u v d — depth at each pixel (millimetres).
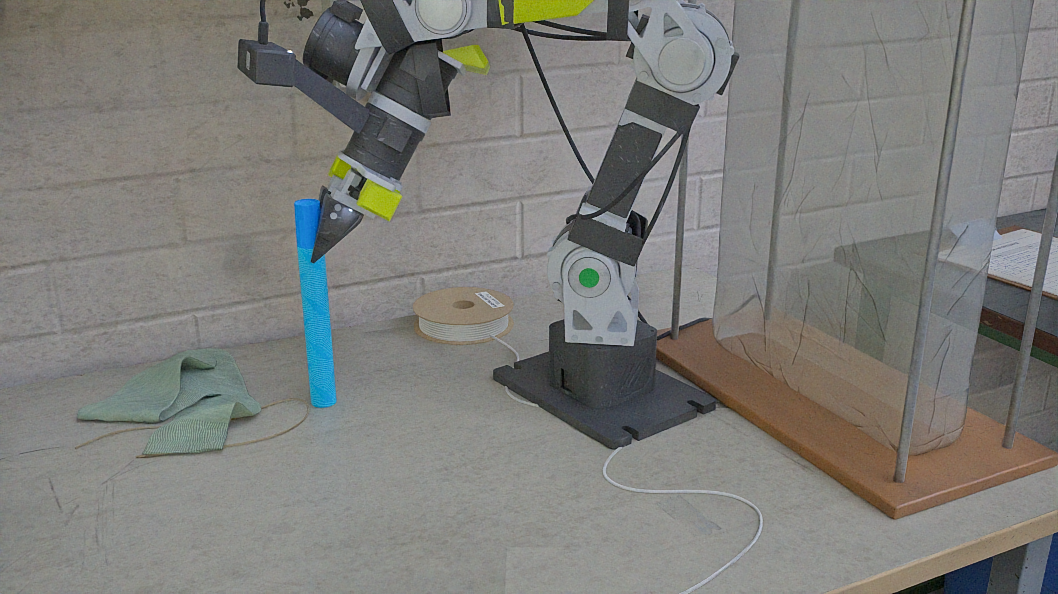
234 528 772
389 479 836
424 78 862
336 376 1016
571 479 835
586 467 853
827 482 830
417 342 1093
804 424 896
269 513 791
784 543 752
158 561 734
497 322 1104
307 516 787
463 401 965
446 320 1087
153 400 957
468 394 979
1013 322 1201
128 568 726
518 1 826
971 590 1539
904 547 747
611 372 920
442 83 884
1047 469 848
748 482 830
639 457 868
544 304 1194
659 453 874
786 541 754
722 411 945
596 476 840
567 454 873
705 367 1005
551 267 910
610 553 741
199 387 981
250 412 916
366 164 878
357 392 983
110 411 923
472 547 748
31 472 848
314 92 857
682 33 818
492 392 982
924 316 755
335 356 1061
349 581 712
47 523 779
